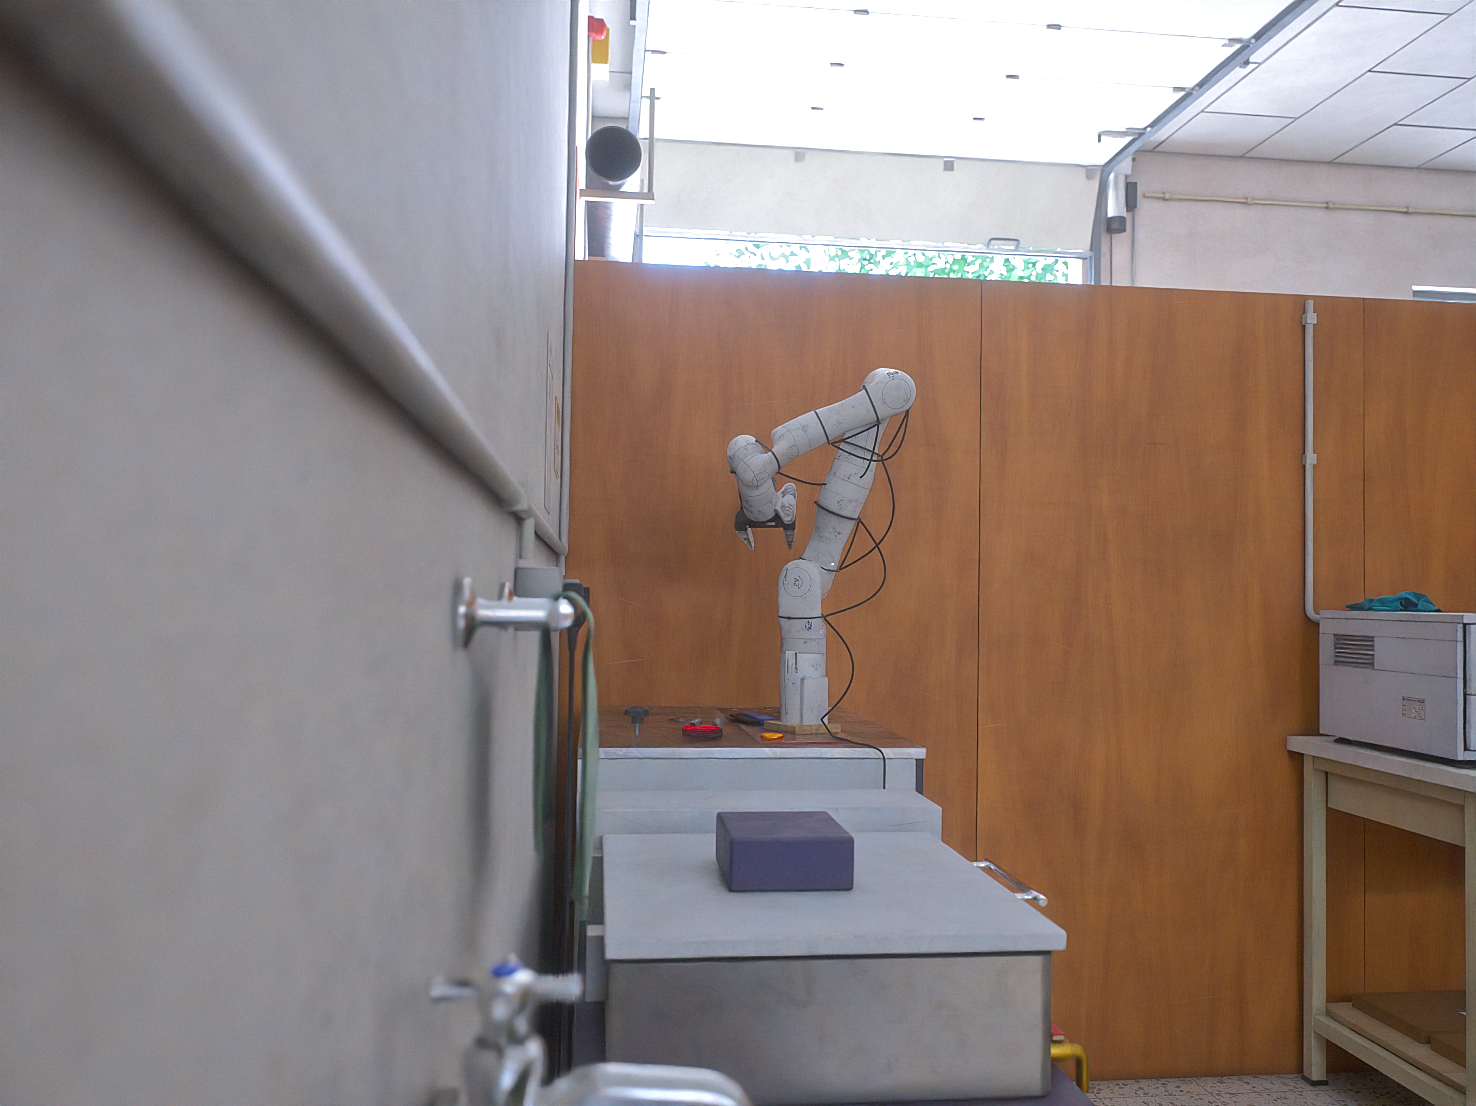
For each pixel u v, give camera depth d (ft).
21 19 0.557
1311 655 10.496
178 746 0.862
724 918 4.467
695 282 9.943
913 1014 4.290
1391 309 10.686
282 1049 1.172
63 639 0.673
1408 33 19.197
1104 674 10.264
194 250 0.875
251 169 0.798
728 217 23.023
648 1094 1.771
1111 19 17.618
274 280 1.090
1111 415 10.342
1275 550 10.485
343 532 1.407
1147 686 10.307
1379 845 10.519
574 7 9.364
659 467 9.861
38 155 0.632
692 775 7.003
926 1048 4.292
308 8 1.194
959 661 10.115
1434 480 10.686
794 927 4.362
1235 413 10.479
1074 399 10.307
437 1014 2.369
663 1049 4.180
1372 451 10.623
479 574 3.041
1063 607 10.239
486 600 3.248
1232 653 10.409
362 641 1.534
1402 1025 9.571
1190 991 10.271
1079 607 10.256
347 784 1.458
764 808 6.165
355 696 1.496
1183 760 10.326
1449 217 25.193
